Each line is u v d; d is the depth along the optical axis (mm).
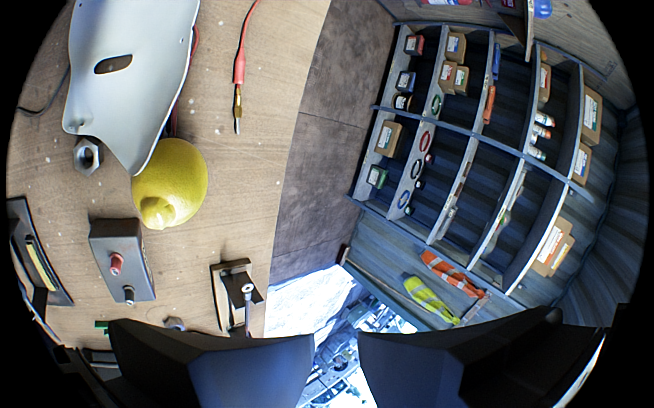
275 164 234
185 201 108
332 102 1331
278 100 199
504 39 765
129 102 87
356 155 1773
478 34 920
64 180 61
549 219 676
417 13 1054
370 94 1542
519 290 993
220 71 144
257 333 378
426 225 1671
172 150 104
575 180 509
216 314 266
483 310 1213
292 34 168
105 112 75
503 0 412
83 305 79
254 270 286
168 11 65
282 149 232
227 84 155
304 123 1262
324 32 1010
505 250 1135
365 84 1453
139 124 91
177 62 83
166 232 168
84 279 87
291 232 1643
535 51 558
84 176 81
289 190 1433
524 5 296
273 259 1637
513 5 389
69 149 60
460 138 1387
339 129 1494
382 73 1519
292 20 158
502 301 1109
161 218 91
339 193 1850
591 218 495
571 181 521
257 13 133
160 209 90
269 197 249
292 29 164
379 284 2105
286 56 178
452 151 1476
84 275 87
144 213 85
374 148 1697
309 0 153
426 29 1243
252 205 237
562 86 582
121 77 74
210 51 127
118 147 86
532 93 717
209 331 269
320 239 1978
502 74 1019
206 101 149
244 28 131
